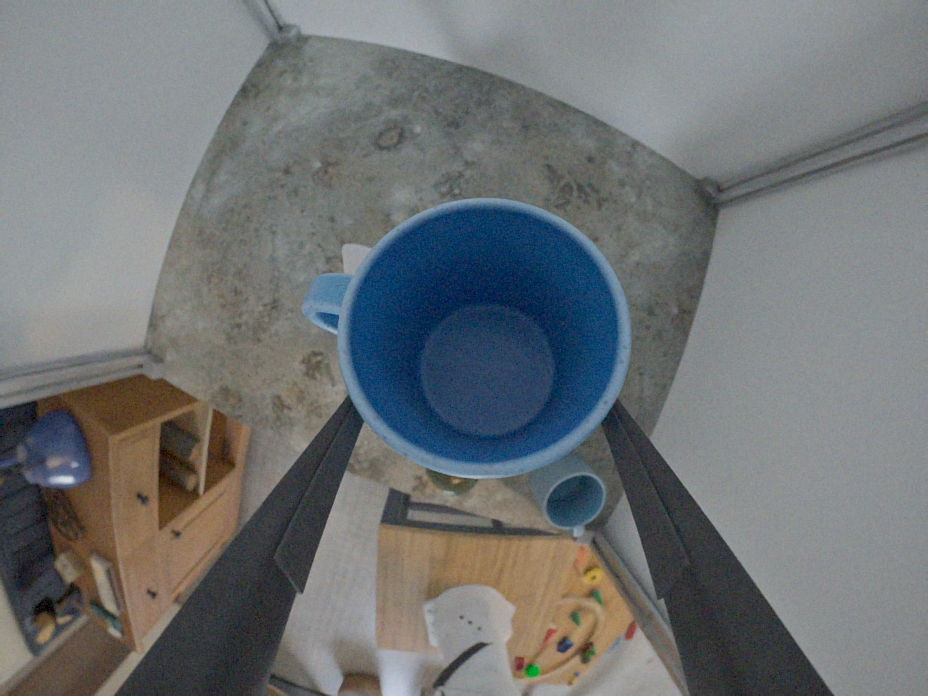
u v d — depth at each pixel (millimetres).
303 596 1417
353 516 1390
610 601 1014
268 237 448
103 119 212
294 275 456
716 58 238
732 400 367
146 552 630
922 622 67
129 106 238
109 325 347
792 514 219
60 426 409
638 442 89
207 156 424
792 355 288
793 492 229
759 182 361
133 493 576
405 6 329
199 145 402
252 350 460
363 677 1465
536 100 454
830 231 253
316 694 1499
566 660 1038
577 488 498
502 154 460
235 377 462
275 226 447
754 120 288
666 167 477
